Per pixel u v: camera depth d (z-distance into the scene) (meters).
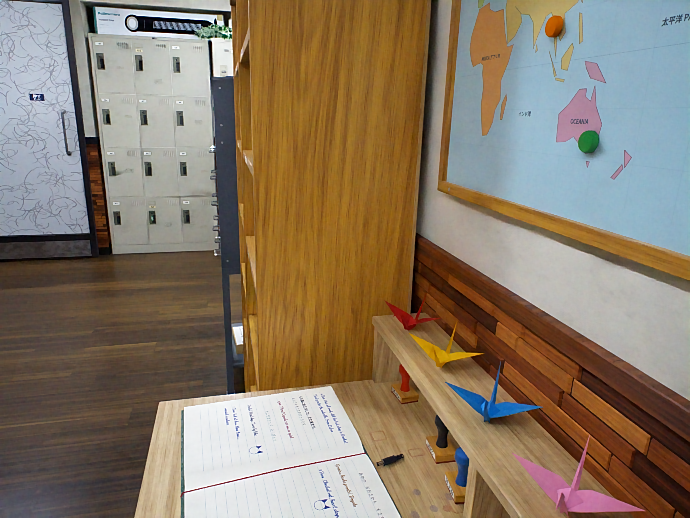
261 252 0.865
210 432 0.744
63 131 3.812
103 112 3.960
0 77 3.668
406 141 0.871
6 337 2.696
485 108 0.688
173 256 4.279
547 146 0.560
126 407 2.089
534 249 0.605
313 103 0.815
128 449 1.830
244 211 1.371
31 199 3.944
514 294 0.645
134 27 3.924
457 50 0.761
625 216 0.455
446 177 0.817
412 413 0.827
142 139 4.085
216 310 3.136
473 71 0.716
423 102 0.859
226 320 2.097
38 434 1.902
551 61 0.547
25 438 1.877
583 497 0.453
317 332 0.934
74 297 3.292
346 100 0.827
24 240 4.000
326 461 0.700
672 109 0.403
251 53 0.772
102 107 3.951
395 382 0.922
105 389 2.219
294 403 0.825
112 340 2.692
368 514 0.603
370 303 0.943
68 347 2.601
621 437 0.476
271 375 0.936
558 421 0.565
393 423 0.799
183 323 2.931
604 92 0.473
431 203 0.902
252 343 1.274
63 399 2.135
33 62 3.691
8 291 3.369
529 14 0.582
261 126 0.806
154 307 3.159
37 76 3.721
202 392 2.215
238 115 1.801
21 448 1.821
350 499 0.626
